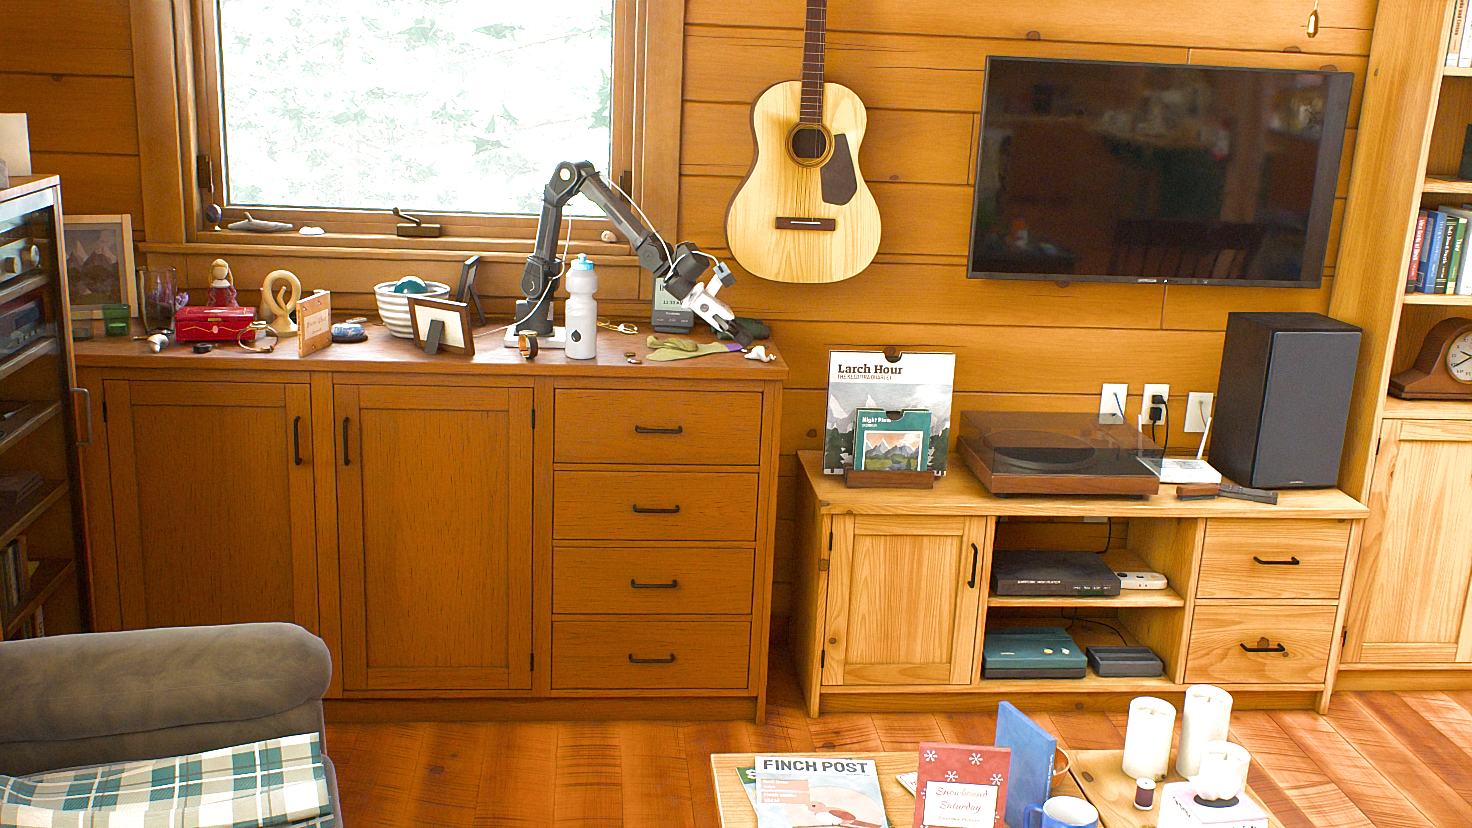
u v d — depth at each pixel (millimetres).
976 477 3632
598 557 3335
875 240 3514
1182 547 3594
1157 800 2344
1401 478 3674
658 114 3522
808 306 3716
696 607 3396
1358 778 3381
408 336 3347
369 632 3337
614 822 3046
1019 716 2202
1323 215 3701
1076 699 3644
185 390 3129
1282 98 3604
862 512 3394
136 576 3234
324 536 3253
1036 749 2161
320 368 3128
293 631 2444
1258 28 3635
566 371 3186
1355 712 3720
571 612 3367
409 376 3172
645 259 3186
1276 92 3598
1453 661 3833
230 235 3517
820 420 3805
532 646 3647
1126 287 3791
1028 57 3513
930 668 3544
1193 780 2099
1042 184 3602
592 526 3313
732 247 3482
